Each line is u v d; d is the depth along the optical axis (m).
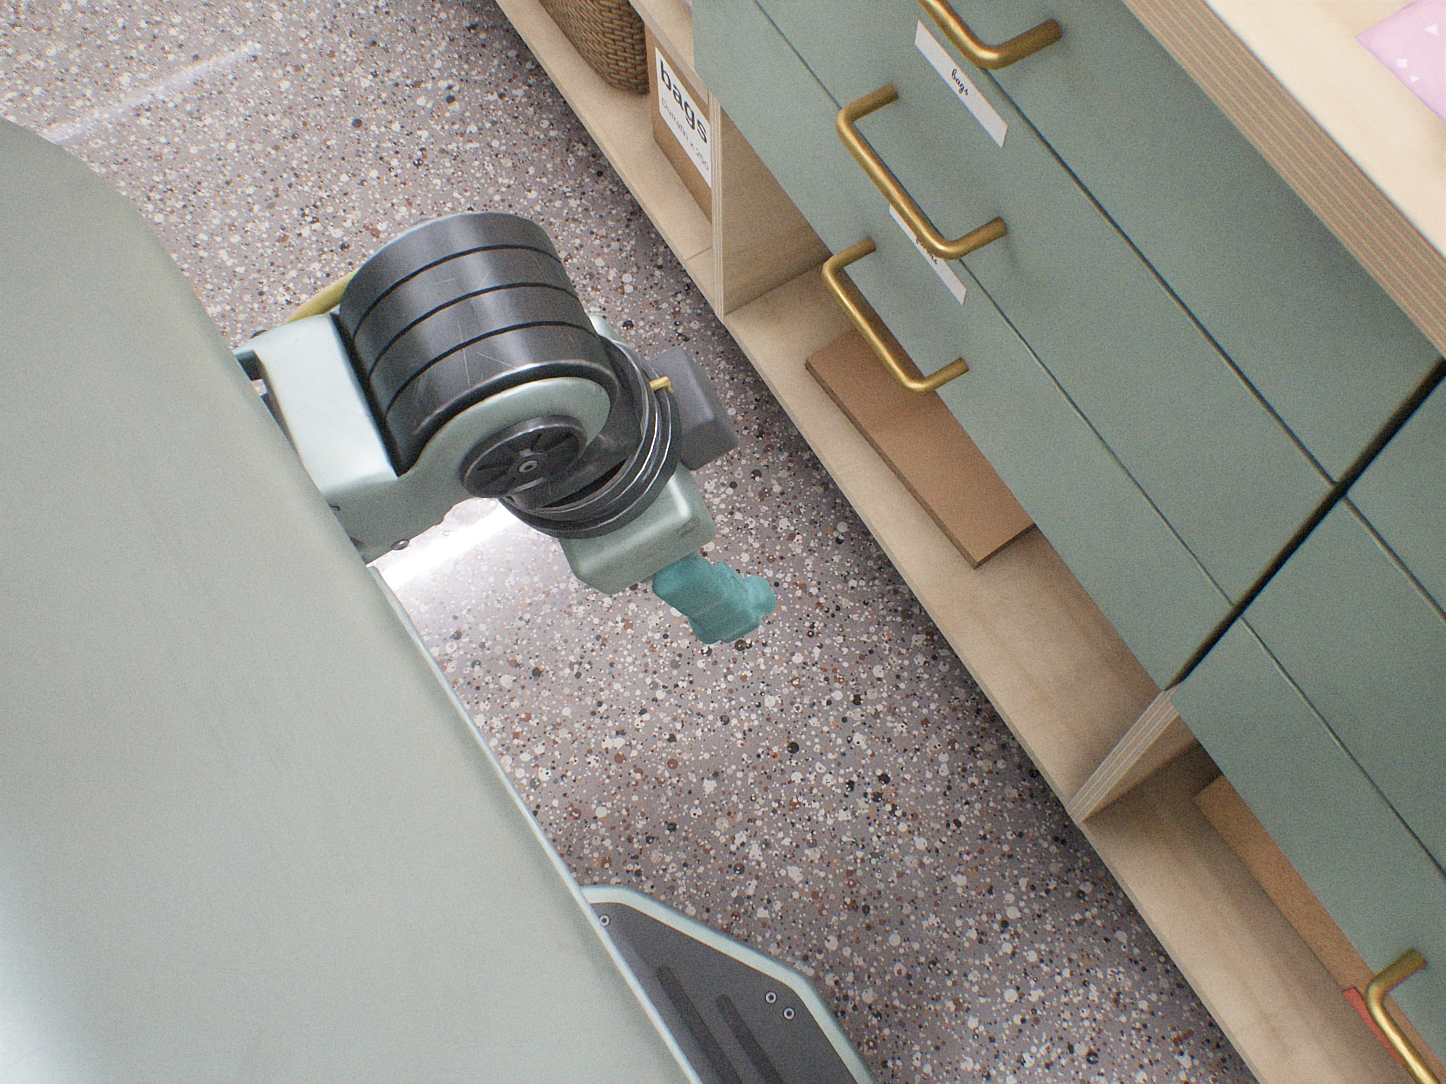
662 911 1.053
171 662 0.131
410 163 1.610
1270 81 0.514
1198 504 0.766
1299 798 0.829
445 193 1.595
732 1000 1.029
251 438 0.157
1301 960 1.189
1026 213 0.773
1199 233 0.649
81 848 0.115
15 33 1.677
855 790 1.351
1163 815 1.233
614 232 1.577
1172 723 0.981
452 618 1.414
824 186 0.991
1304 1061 1.161
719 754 1.364
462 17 1.685
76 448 0.141
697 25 1.048
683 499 0.527
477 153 1.615
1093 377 0.797
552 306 0.438
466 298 0.429
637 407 0.511
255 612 0.141
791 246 1.376
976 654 1.286
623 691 1.386
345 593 0.151
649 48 1.365
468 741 0.151
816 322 1.411
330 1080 0.114
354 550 0.161
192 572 0.140
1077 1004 1.281
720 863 1.326
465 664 1.397
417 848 0.134
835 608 1.417
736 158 1.211
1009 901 1.314
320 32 1.677
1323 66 0.512
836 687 1.388
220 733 0.130
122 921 0.113
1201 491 0.757
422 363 0.426
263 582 0.144
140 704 0.127
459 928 0.131
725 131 1.172
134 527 0.139
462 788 0.143
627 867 1.325
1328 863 0.837
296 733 0.134
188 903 0.117
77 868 0.113
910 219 0.800
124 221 0.169
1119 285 0.728
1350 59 0.513
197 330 0.165
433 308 0.428
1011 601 1.305
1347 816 0.791
